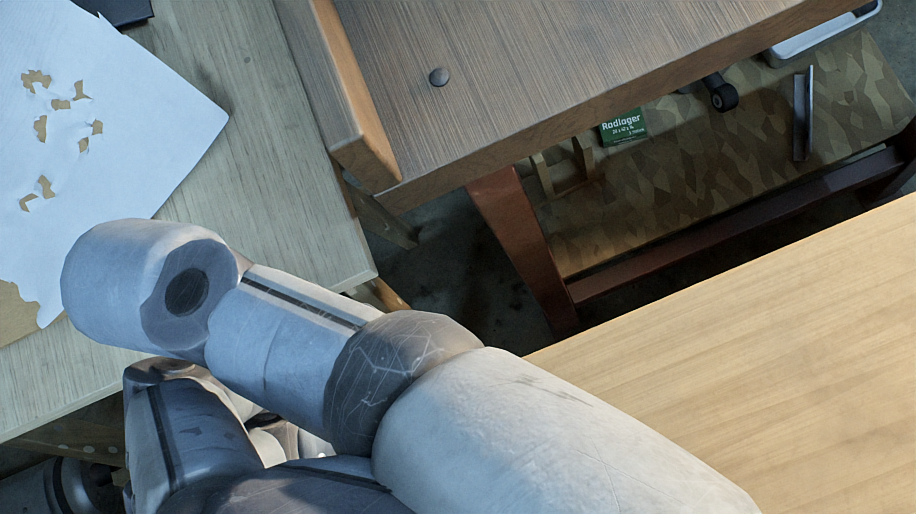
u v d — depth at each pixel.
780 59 1.052
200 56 0.614
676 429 0.394
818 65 1.087
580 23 0.433
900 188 1.217
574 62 0.429
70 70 0.603
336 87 0.376
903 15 1.276
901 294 0.386
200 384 0.103
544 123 0.429
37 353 0.585
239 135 0.590
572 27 0.433
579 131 0.457
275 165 0.578
